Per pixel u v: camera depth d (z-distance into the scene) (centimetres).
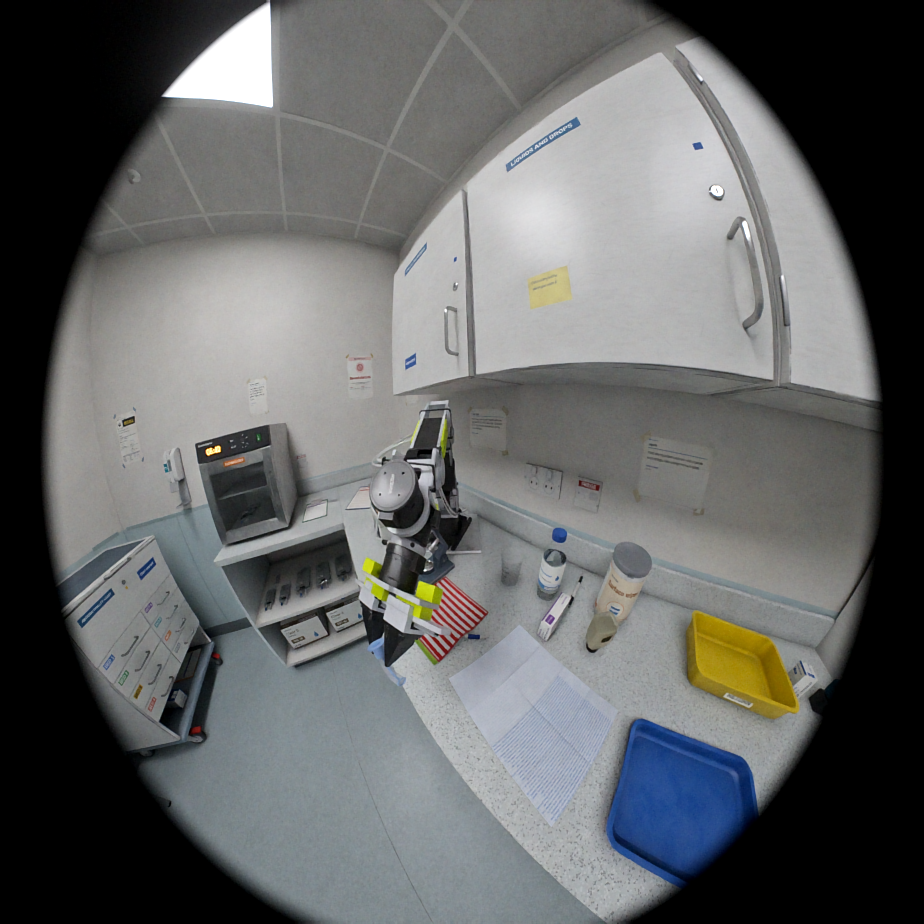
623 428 37.7
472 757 11.8
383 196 62.4
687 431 23.2
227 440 39.2
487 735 14.9
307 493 103.5
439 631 15.6
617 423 38.9
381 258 111.5
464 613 40.6
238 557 38.3
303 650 62.2
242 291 45.5
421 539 25.3
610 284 16.7
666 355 13.3
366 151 30.8
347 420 122.6
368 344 123.6
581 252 18.2
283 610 56.0
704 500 19.9
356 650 84.5
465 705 20.2
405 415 140.0
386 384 140.2
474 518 82.8
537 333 28.6
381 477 20.8
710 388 12.9
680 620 18.1
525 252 25.5
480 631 35.7
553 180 15.3
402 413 144.3
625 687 14.4
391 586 20.0
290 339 81.4
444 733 15.5
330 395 110.6
